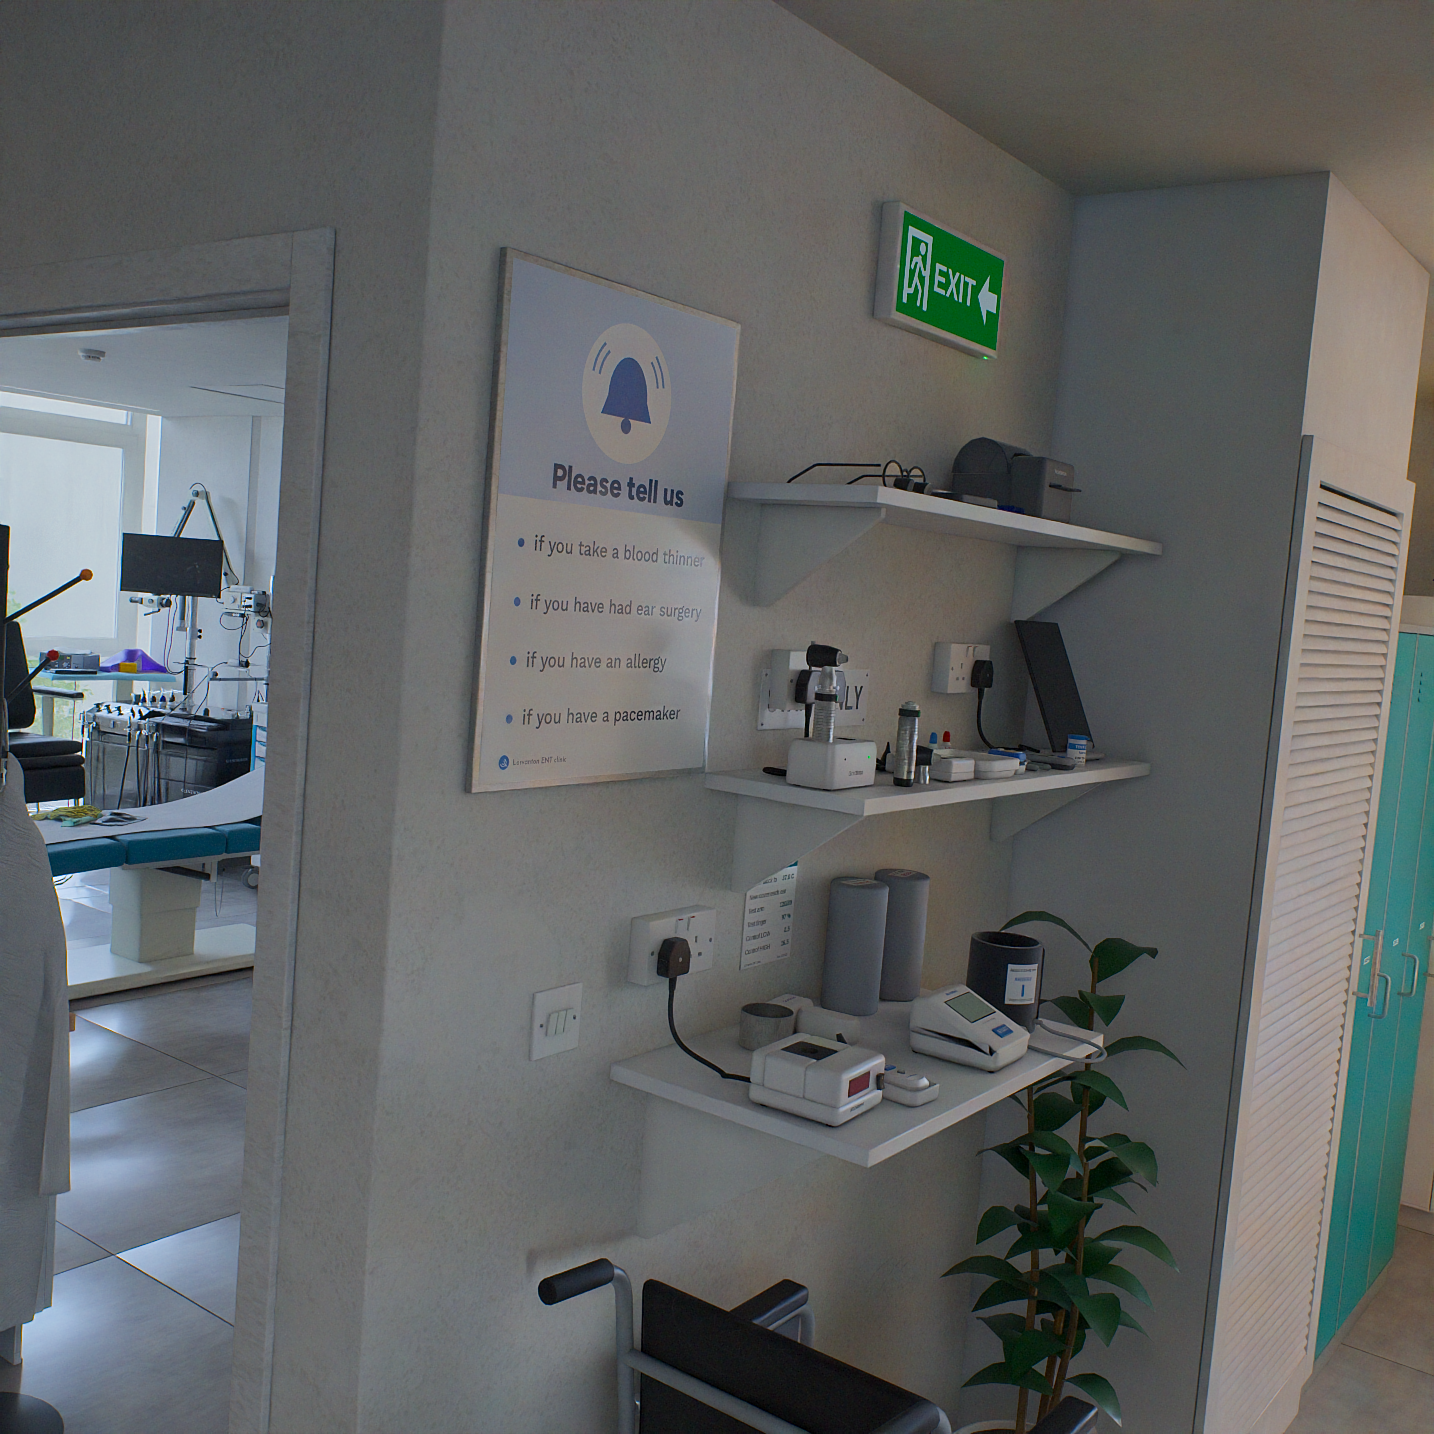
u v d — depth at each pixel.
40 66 2.006
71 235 1.967
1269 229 2.561
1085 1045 2.214
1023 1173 2.550
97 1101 4.643
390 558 1.598
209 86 1.778
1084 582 2.775
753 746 2.131
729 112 1.925
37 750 7.361
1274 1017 2.760
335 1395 1.681
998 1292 2.573
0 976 2.734
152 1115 4.565
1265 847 2.587
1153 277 2.686
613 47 1.739
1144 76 2.137
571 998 1.860
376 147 1.600
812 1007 2.154
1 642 2.707
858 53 2.135
